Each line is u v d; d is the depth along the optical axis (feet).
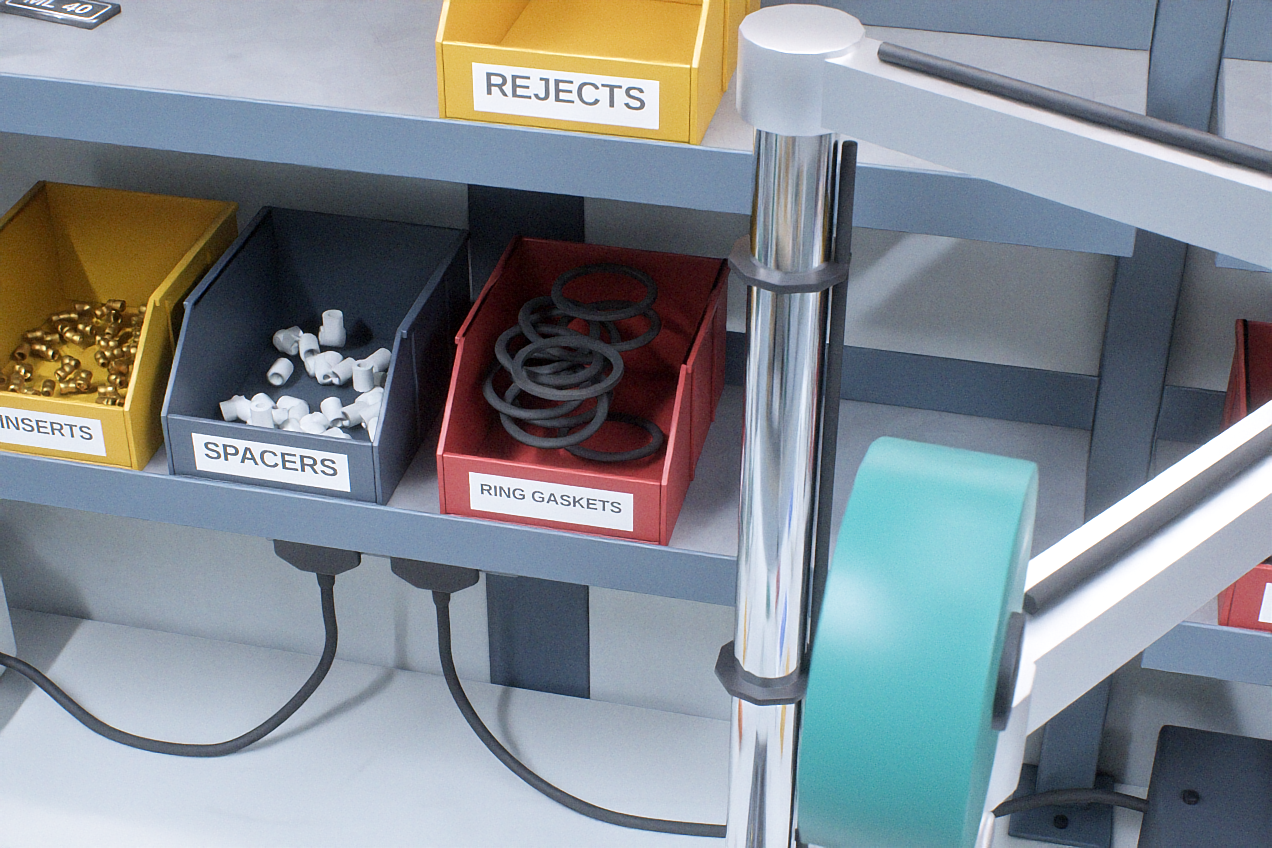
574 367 3.100
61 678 3.980
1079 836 3.615
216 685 3.964
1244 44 2.836
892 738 1.230
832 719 1.239
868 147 2.622
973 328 3.327
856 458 3.166
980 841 1.634
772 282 2.344
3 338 3.341
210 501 3.099
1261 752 3.361
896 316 3.348
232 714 3.895
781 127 2.235
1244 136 2.650
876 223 2.585
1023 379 3.206
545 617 3.865
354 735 3.847
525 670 3.950
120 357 3.337
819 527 2.593
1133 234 2.513
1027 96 2.093
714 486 3.104
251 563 3.976
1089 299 3.251
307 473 3.042
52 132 2.798
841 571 1.246
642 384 3.316
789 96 2.213
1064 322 3.283
